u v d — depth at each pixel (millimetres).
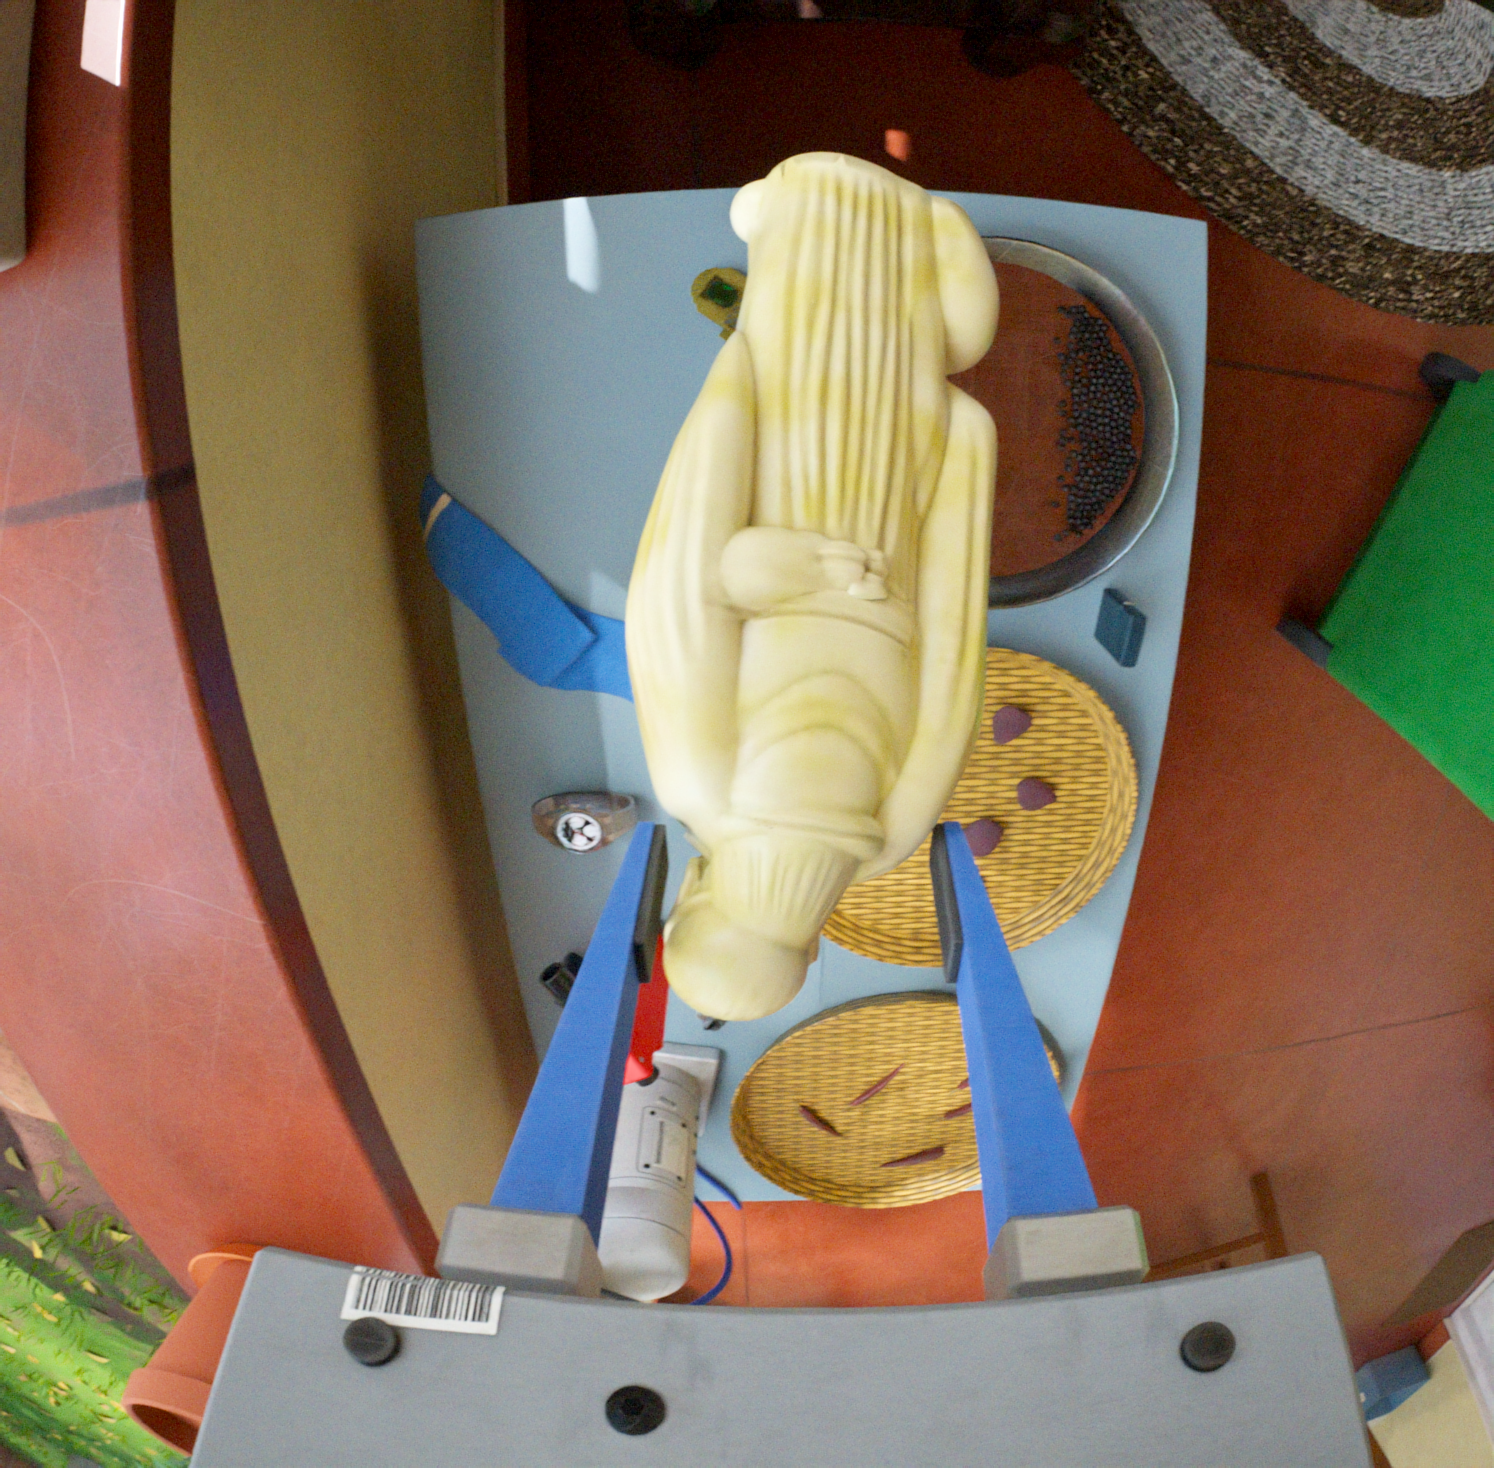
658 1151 701
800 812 156
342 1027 502
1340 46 758
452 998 748
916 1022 782
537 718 661
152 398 317
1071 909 701
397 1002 628
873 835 161
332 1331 82
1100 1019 1481
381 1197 532
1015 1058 129
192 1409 420
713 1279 1868
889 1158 872
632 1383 79
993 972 144
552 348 544
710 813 160
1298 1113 1633
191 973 446
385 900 621
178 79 293
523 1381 79
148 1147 532
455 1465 70
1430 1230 1972
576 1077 130
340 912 546
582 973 148
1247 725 1225
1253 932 1398
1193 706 1213
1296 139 836
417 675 698
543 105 879
